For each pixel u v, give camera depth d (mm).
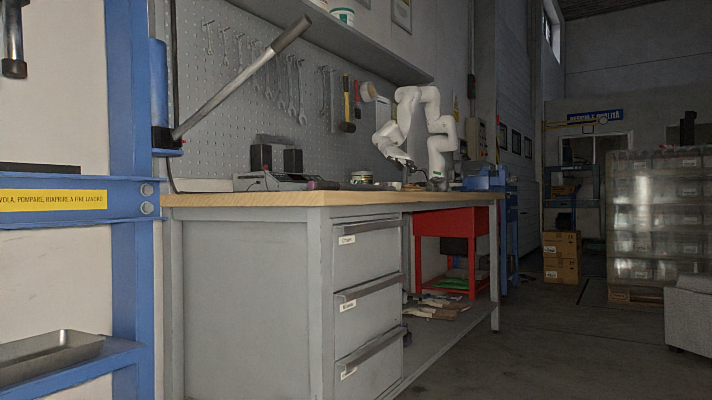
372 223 1374
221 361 1443
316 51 2278
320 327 1186
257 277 1360
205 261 1475
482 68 4773
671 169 3465
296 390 1289
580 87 11712
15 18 971
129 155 1156
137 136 1159
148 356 1182
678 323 2445
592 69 11573
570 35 11820
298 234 1278
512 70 6184
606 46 11416
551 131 8854
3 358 1028
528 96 7201
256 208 1306
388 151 2076
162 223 1510
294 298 1289
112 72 1186
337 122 2438
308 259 1203
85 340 1090
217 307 1449
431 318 2446
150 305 1187
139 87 1166
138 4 1169
